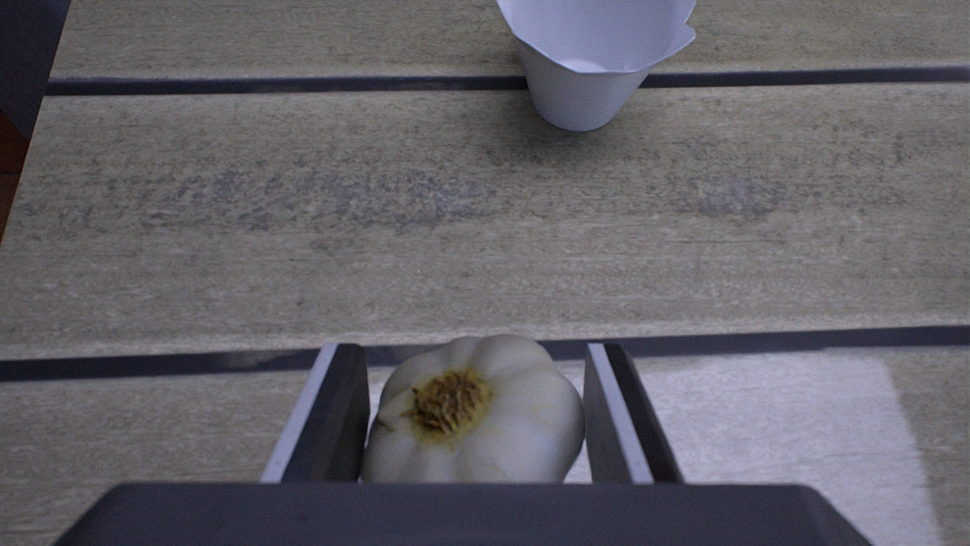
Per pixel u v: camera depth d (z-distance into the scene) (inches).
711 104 10.60
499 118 10.36
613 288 9.17
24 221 9.34
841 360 8.82
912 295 9.26
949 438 8.42
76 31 10.85
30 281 8.96
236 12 11.14
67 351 8.56
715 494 3.57
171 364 8.53
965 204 9.94
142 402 8.31
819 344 8.91
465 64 10.80
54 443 8.07
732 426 8.40
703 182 9.96
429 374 6.13
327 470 4.51
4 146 45.69
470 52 10.92
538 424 5.59
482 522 3.39
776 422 8.44
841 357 8.84
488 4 11.39
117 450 8.05
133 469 7.96
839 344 8.92
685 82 10.78
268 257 9.22
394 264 9.23
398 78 10.64
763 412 8.49
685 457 8.22
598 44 10.56
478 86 10.62
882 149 10.32
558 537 3.32
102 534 3.31
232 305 8.90
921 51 11.22
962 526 7.97
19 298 8.85
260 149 9.98
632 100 10.59
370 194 9.70
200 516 3.41
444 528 3.36
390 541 3.29
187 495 3.53
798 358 8.82
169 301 8.90
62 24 23.95
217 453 8.07
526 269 9.26
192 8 11.14
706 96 10.67
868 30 11.39
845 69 11.00
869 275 9.38
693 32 8.57
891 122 10.56
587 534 3.33
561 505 3.50
